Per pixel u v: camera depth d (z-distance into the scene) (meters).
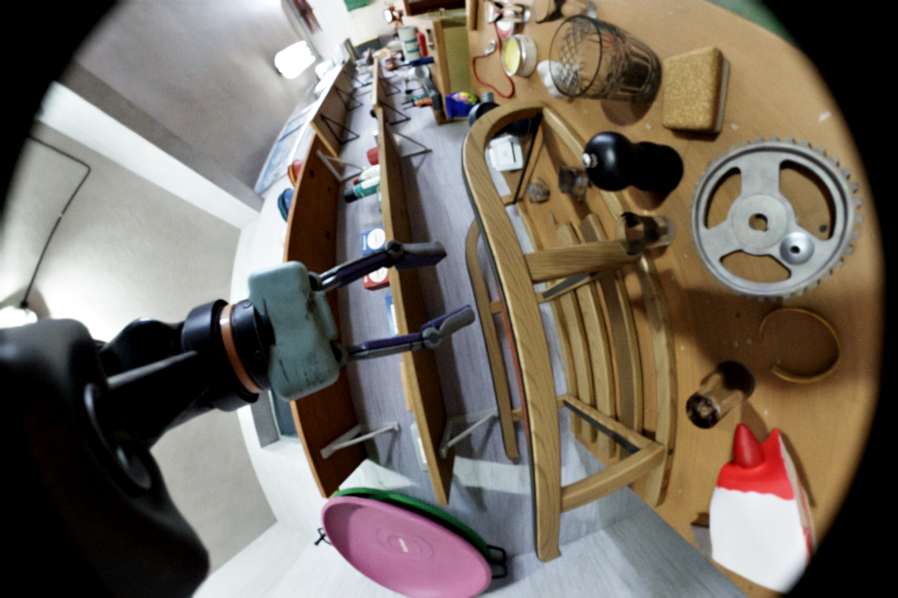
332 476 0.337
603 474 0.137
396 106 0.785
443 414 0.458
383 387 0.539
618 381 0.251
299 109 1.128
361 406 0.539
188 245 0.468
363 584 0.266
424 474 0.477
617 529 0.279
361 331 0.576
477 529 0.411
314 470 0.300
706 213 0.067
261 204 0.804
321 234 0.556
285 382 0.051
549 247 0.437
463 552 0.295
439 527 0.279
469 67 0.409
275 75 0.729
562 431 0.441
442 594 0.231
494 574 0.297
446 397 0.510
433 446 0.303
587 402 0.330
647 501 0.110
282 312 0.057
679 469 0.090
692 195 0.066
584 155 0.106
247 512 0.382
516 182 0.493
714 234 0.060
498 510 0.419
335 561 0.351
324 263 0.558
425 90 0.642
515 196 0.471
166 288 0.361
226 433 0.509
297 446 0.658
